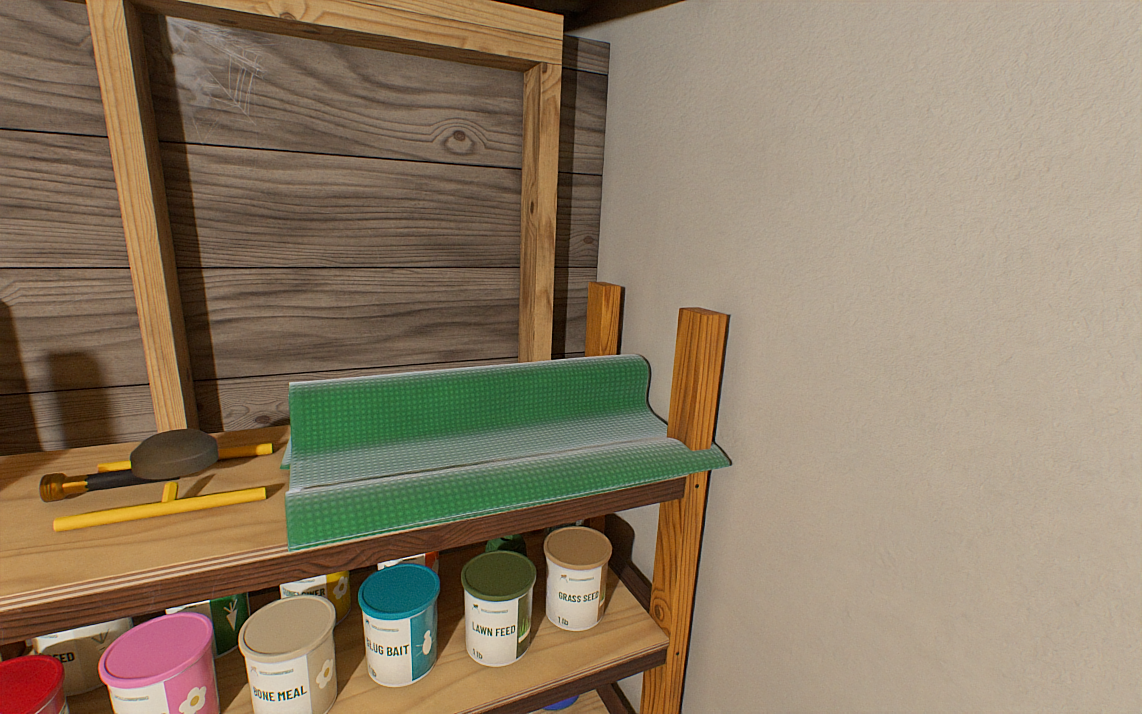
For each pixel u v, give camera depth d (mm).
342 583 884
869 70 581
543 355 1065
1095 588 440
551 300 1042
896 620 599
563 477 704
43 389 824
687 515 834
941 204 525
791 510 724
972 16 489
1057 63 437
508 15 880
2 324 785
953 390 527
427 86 938
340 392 798
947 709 555
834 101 622
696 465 781
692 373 786
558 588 886
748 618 815
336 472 724
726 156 787
